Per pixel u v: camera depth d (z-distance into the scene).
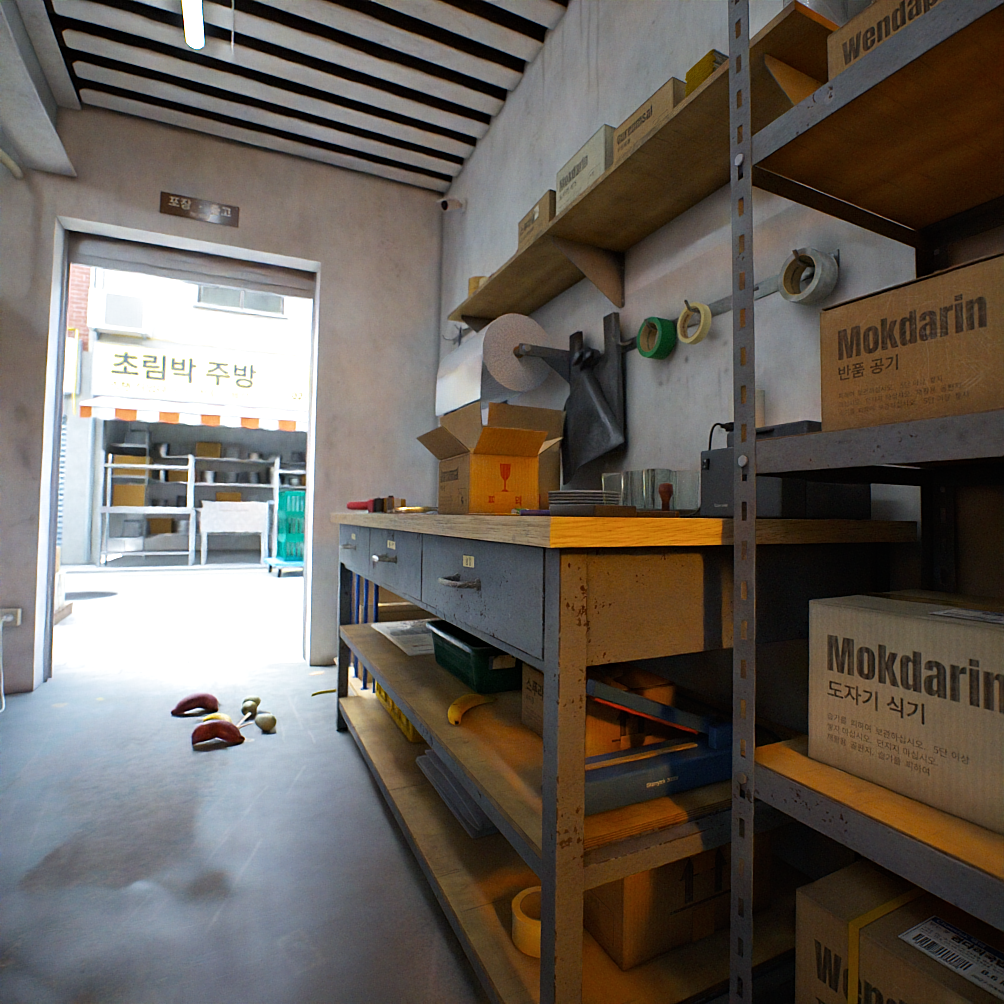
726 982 0.868
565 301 2.154
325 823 1.546
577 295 2.077
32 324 2.644
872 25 0.714
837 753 0.701
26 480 2.621
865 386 0.684
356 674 2.754
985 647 0.570
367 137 3.008
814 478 0.832
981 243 0.924
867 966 0.641
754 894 1.013
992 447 0.500
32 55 2.333
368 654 1.764
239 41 2.386
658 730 1.029
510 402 2.571
